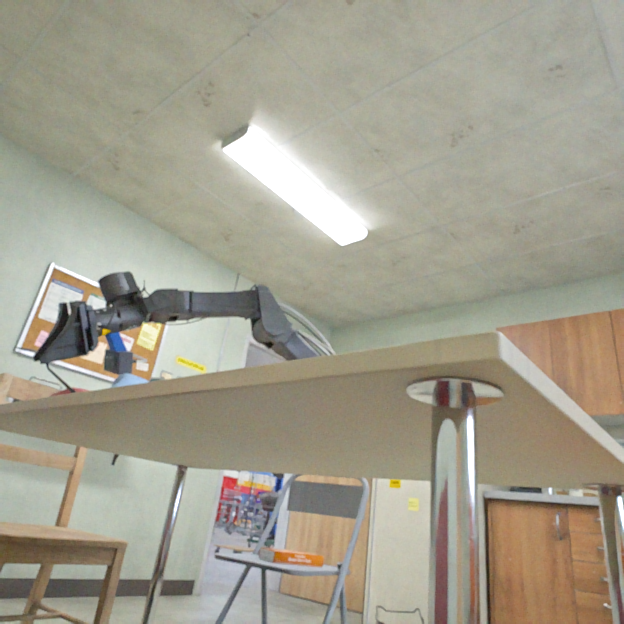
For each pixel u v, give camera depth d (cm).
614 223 312.4
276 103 256.9
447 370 39.6
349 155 285.9
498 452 70.6
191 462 154.7
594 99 230.1
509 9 197.0
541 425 52.5
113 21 224.6
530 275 384.0
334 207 326.0
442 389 43.3
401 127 261.2
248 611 318.7
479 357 36.8
